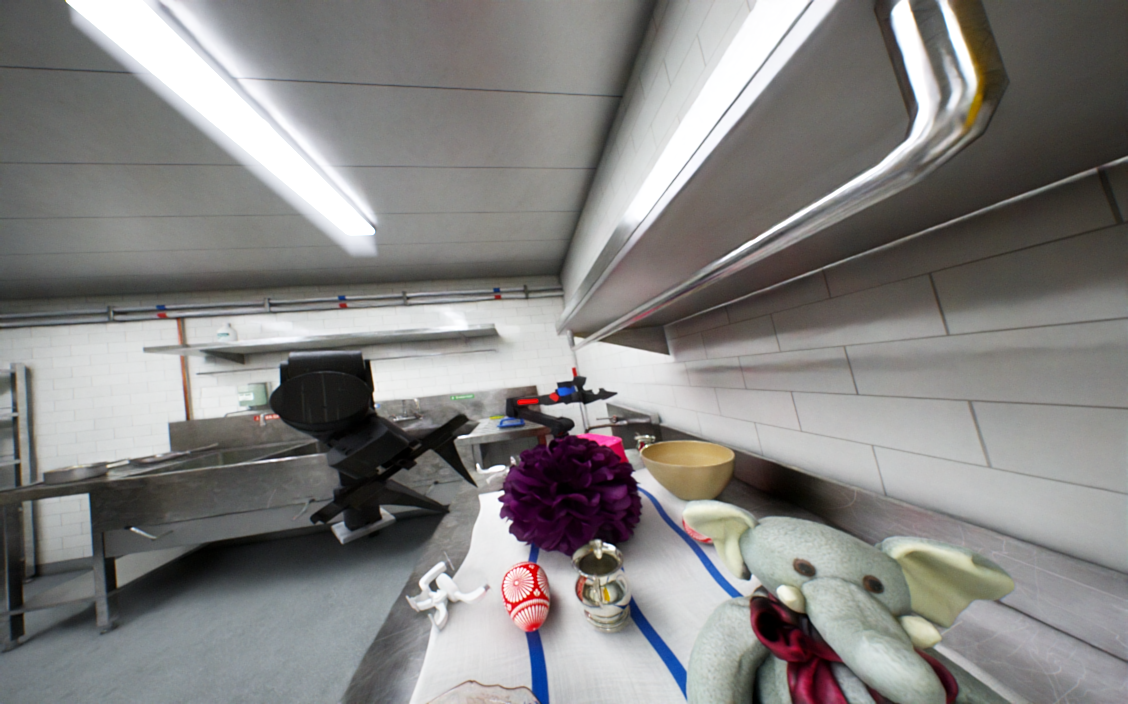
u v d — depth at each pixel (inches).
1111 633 9.06
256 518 51.72
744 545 9.24
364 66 28.19
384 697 9.97
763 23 4.63
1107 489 9.21
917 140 3.54
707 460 25.06
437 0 23.88
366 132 35.36
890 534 14.47
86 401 71.75
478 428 67.22
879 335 14.23
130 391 73.23
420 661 11.15
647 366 40.77
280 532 74.41
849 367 15.79
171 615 50.07
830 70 4.57
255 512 51.80
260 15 23.75
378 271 76.65
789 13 4.25
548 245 71.02
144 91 28.51
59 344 72.24
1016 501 11.04
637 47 28.85
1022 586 10.64
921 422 13.30
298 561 62.94
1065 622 9.86
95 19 21.76
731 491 22.78
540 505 18.16
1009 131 6.37
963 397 11.88
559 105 34.27
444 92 31.44
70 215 44.69
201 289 77.18
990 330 10.90
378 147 37.71
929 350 12.61
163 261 60.98
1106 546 9.41
